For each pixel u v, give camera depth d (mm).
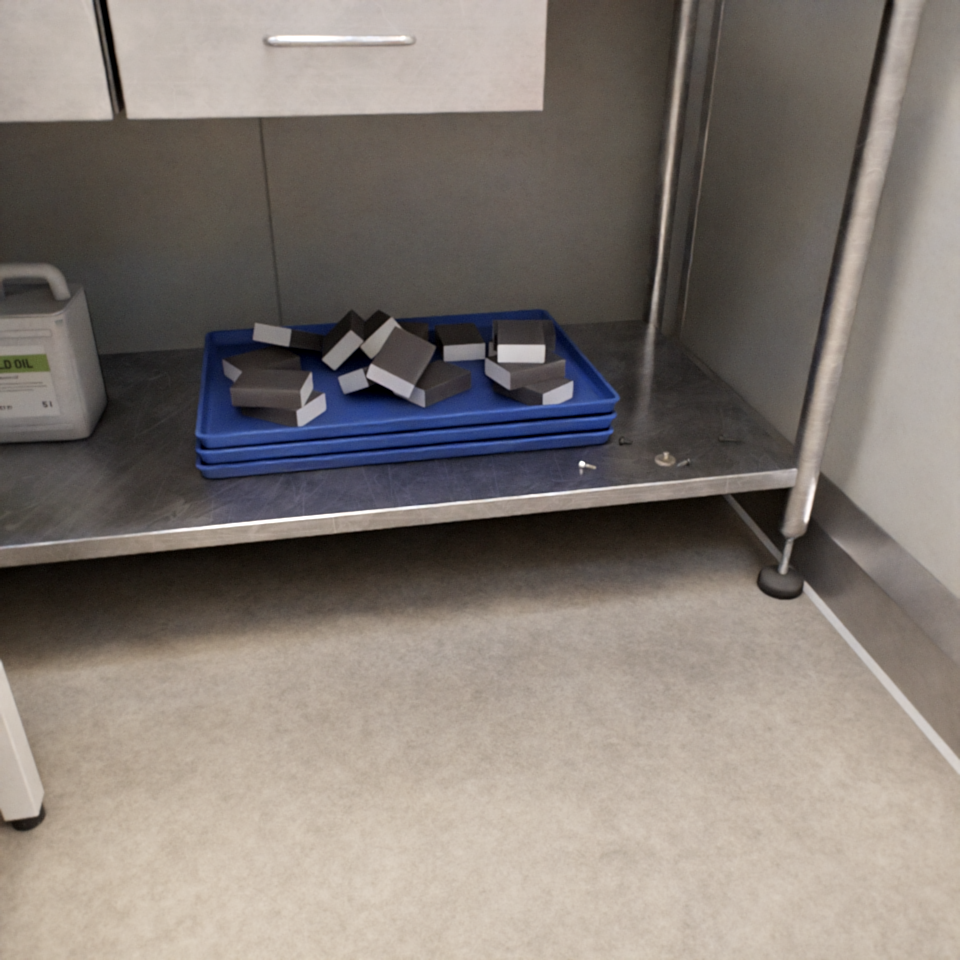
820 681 1248
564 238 1812
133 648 1296
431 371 1405
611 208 1801
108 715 1181
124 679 1240
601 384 1400
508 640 1317
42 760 1115
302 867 987
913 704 1195
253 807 1056
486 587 1428
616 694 1223
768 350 1581
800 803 1067
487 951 905
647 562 1490
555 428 1341
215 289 1725
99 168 1583
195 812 1049
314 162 1648
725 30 1626
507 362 1366
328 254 1735
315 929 924
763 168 1541
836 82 1318
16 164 1554
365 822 1039
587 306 1894
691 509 1635
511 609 1380
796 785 1090
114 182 1599
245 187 1646
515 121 1683
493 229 1775
